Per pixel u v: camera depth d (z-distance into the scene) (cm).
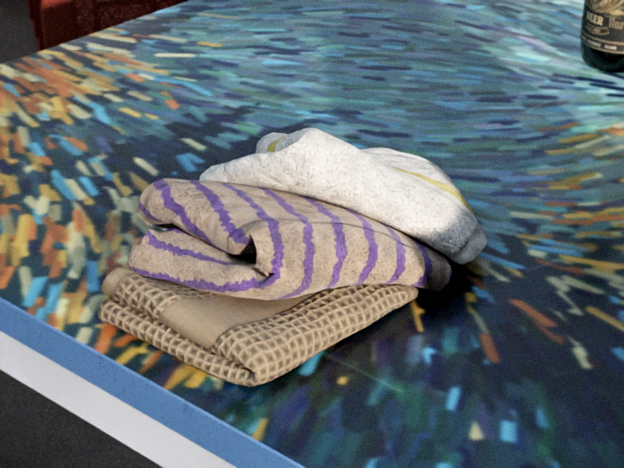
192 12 119.5
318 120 100.3
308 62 110.0
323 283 73.5
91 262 82.2
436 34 115.7
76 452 209.7
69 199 89.1
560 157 95.4
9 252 83.1
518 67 109.6
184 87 105.3
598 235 85.8
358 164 78.1
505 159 95.1
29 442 211.8
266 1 122.2
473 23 118.1
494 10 120.9
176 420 71.5
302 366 73.0
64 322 76.4
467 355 74.1
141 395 72.8
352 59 110.7
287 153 77.5
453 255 79.3
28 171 92.5
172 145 96.4
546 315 77.7
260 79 106.9
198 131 98.4
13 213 87.4
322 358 73.7
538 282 80.8
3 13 373.8
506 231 86.1
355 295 75.6
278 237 72.2
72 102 102.5
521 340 75.4
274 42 113.7
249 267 72.8
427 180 83.0
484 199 89.9
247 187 80.6
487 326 76.6
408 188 78.9
